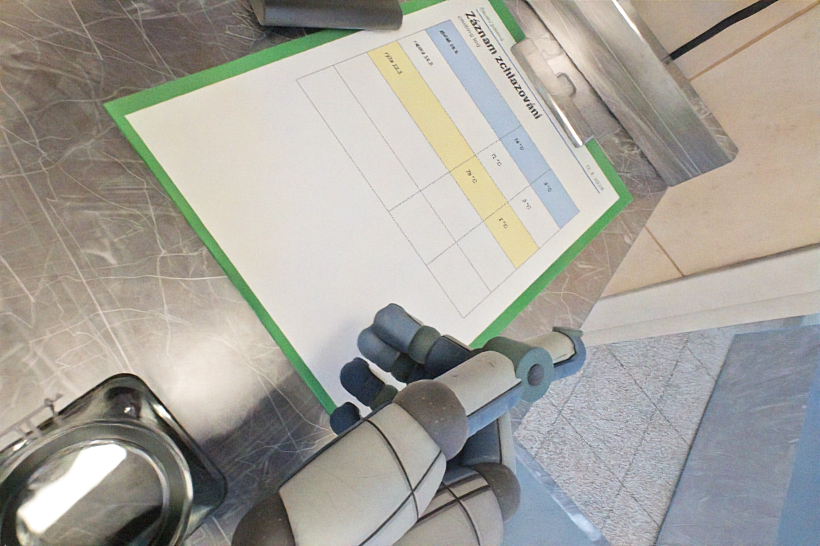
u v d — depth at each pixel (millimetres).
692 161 434
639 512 1478
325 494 110
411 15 361
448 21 378
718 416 1668
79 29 253
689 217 524
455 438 128
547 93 399
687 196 511
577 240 381
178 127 260
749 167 457
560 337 160
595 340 736
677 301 588
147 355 228
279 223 272
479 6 400
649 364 1671
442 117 349
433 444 122
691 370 1766
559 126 407
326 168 294
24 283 214
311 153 292
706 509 1436
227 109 275
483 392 136
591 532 1375
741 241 506
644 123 439
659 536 1470
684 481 1558
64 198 230
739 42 402
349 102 315
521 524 1281
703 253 541
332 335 269
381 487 112
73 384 213
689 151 430
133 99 253
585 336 745
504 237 346
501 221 349
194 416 231
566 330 162
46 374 210
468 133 356
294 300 264
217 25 290
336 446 120
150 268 239
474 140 357
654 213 547
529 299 342
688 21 415
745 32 396
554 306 356
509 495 133
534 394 147
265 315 256
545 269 356
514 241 349
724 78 424
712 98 440
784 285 495
